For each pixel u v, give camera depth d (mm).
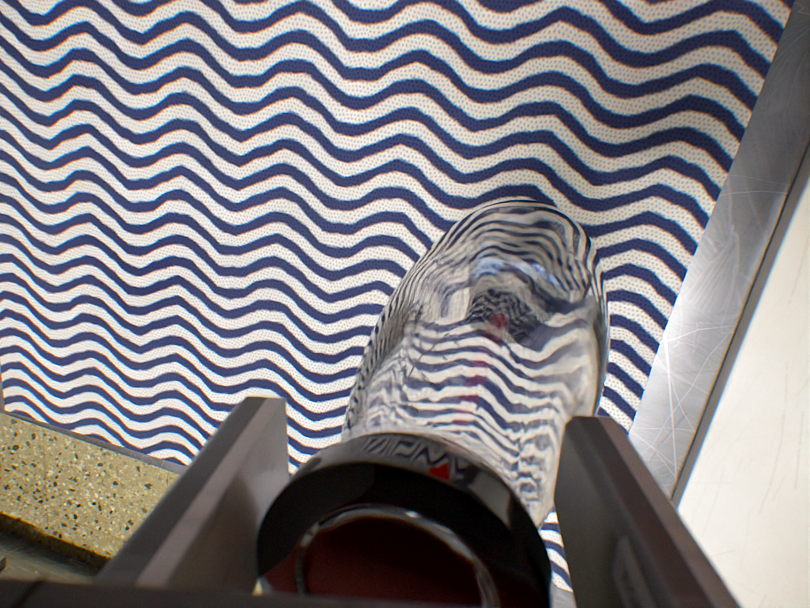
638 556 73
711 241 256
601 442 99
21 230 356
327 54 274
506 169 268
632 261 266
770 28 227
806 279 238
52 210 345
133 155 319
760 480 269
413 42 262
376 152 282
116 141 319
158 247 333
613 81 246
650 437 291
